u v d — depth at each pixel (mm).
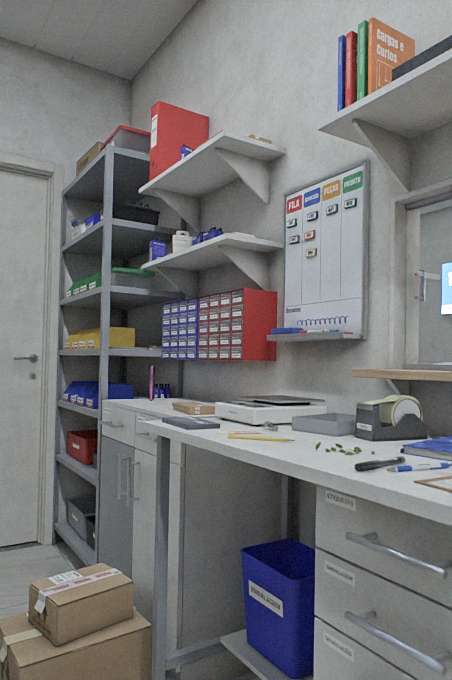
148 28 2648
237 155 1831
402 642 698
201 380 2295
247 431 1279
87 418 2974
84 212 2980
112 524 2055
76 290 2686
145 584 1769
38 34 2716
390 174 1346
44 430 2870
